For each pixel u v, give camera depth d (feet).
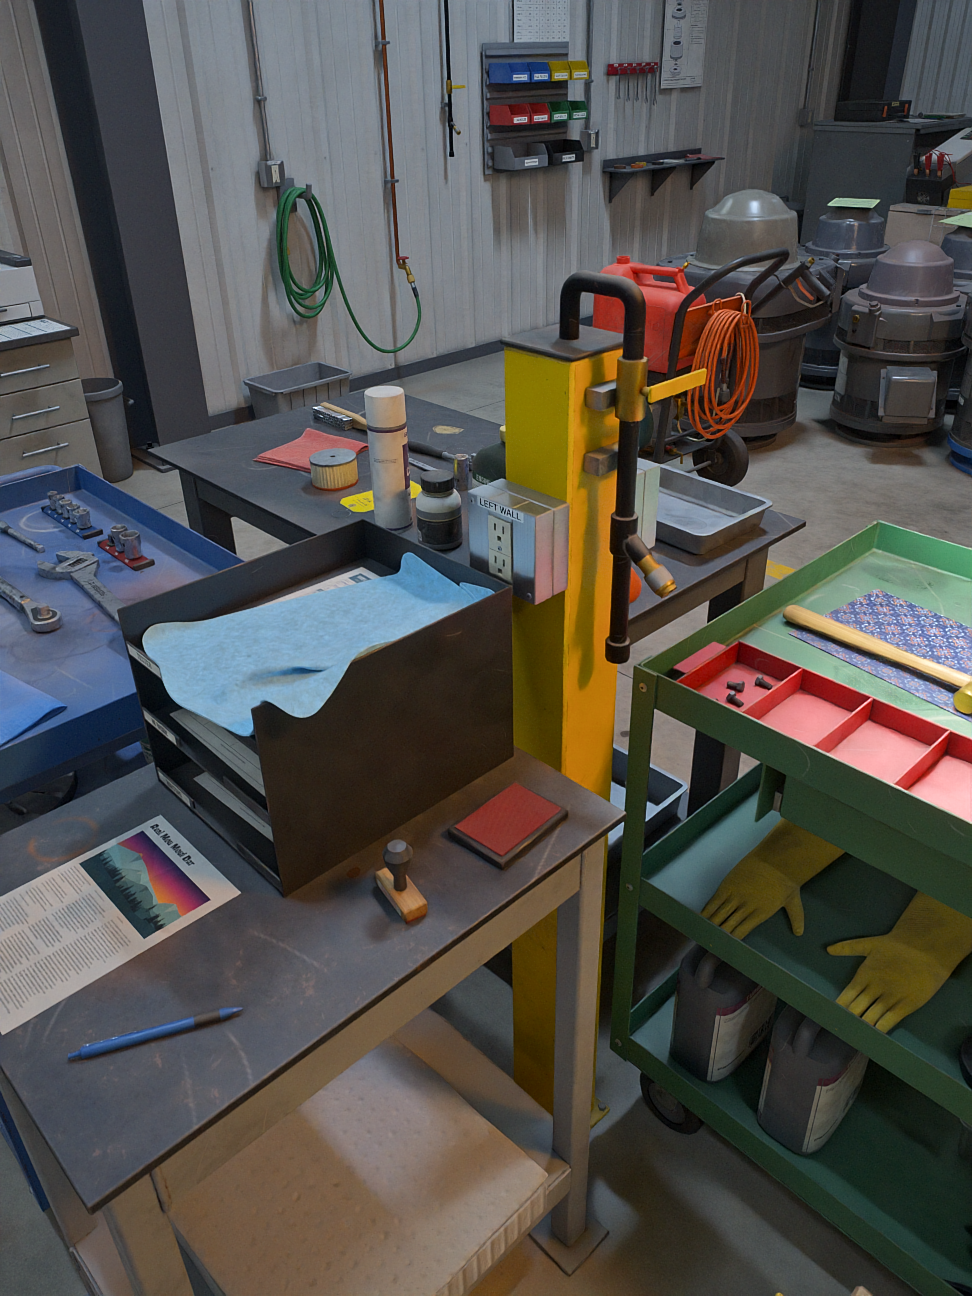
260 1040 2.783
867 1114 4.925
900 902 4.635
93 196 13.314
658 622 5.108
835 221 15.968
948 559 5.038
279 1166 4.373
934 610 4.740
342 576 3.948
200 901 3.243
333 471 6.042
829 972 4.294
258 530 12.462
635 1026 5.386
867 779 3.443
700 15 20.188
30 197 12.892
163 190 12.841
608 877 6.217
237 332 15.552
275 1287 3.944
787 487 13.324
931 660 4.346
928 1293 4.195
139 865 3.394
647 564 3.482
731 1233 4.976
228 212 14.821
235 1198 4.255
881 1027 3.987
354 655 3.036
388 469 5.352
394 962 3.013
